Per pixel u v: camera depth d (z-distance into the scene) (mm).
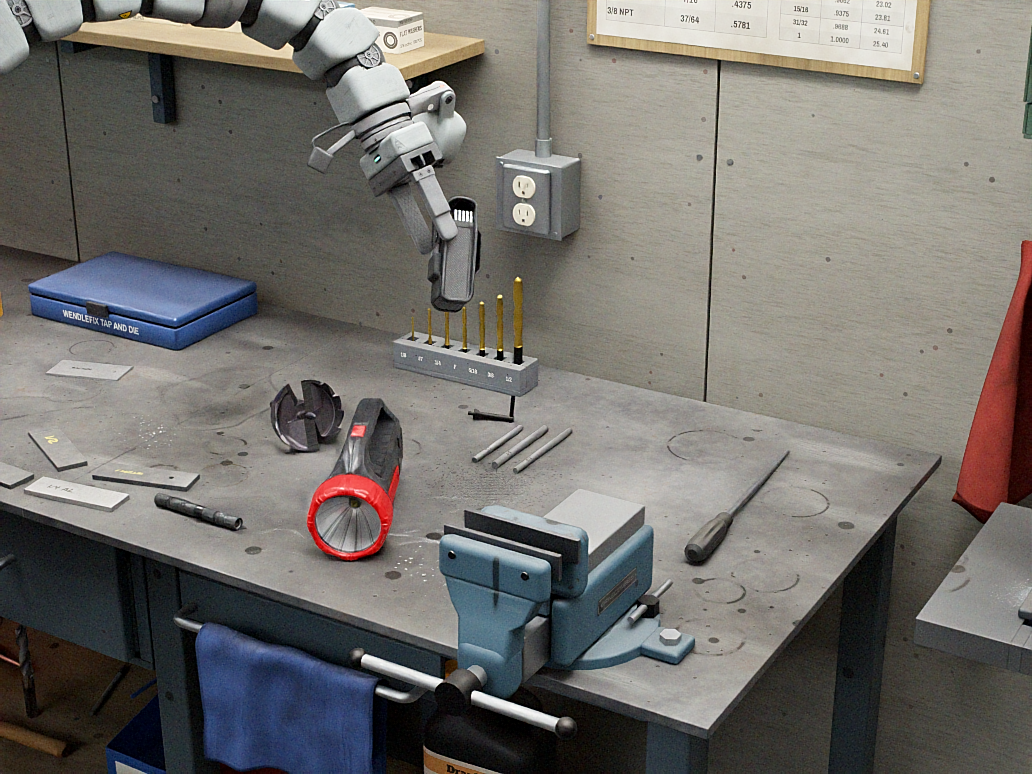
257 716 1968
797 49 2131
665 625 1801
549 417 2290
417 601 1848
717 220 2277
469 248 1937
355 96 1905
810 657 2439
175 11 1817
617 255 2376
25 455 2186
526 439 2206
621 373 2440
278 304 2734
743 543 1966
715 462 2162
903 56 2064
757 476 2126
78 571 2086
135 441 2224
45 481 2103
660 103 2262
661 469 2144
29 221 2968
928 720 2373
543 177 2316
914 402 2220
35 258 2896
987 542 1758
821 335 2256
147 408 2321
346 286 2648
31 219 2964
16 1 1727
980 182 2075
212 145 2691
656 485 2103
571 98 2329
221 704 1990
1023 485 2176
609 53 2275
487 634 1622
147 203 2807
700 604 1841
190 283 2627
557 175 2314
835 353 2255
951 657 2321
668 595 1859
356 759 1913
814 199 2195
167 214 2792
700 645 1765
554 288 2449
